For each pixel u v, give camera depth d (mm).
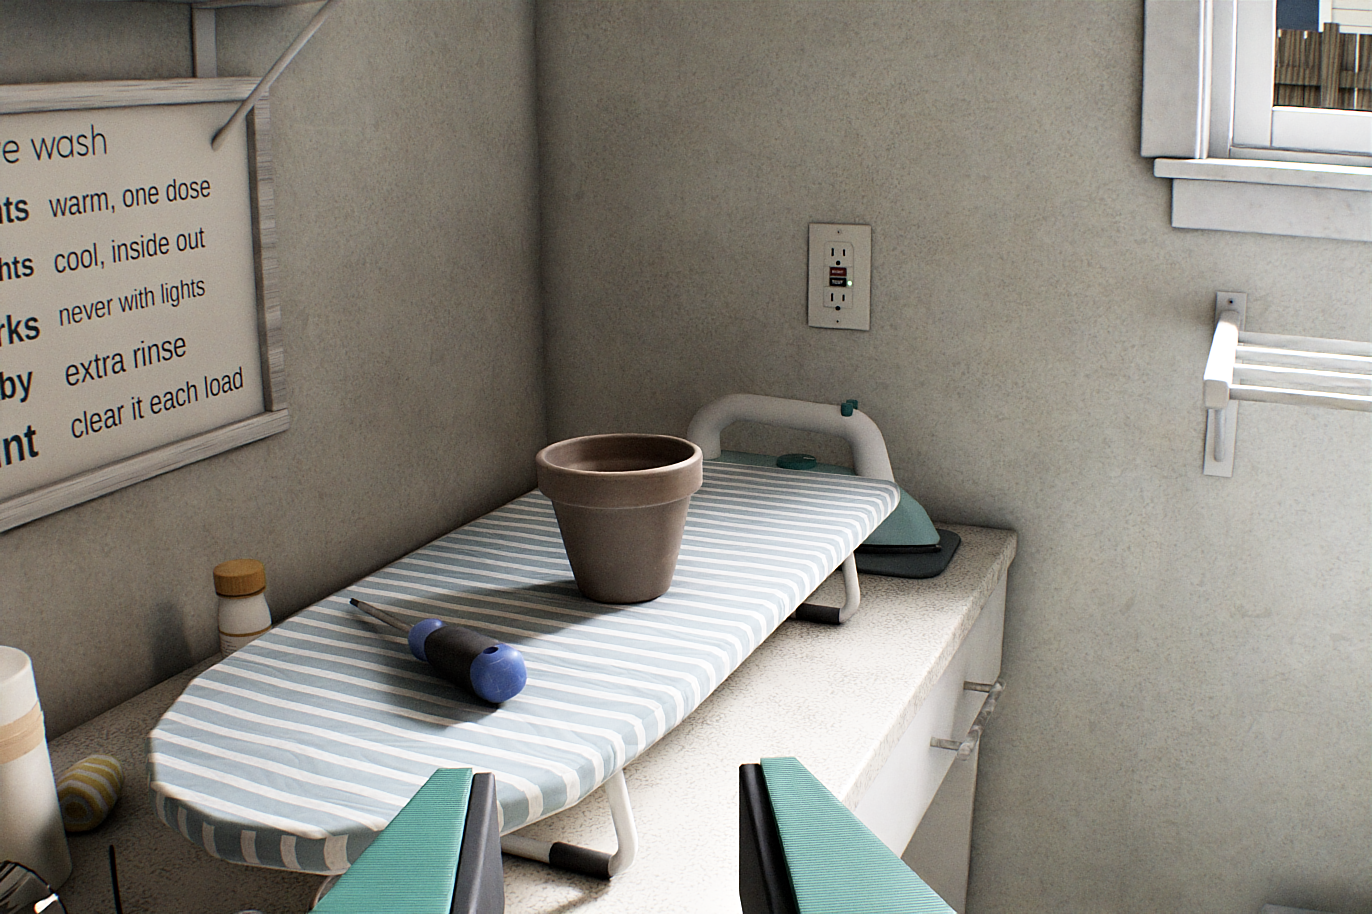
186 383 1052
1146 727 1435
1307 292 1258
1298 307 1265
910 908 96
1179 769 1431
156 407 1022
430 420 1405
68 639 966
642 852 813
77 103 894
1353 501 1288
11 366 882
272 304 1125
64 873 752
